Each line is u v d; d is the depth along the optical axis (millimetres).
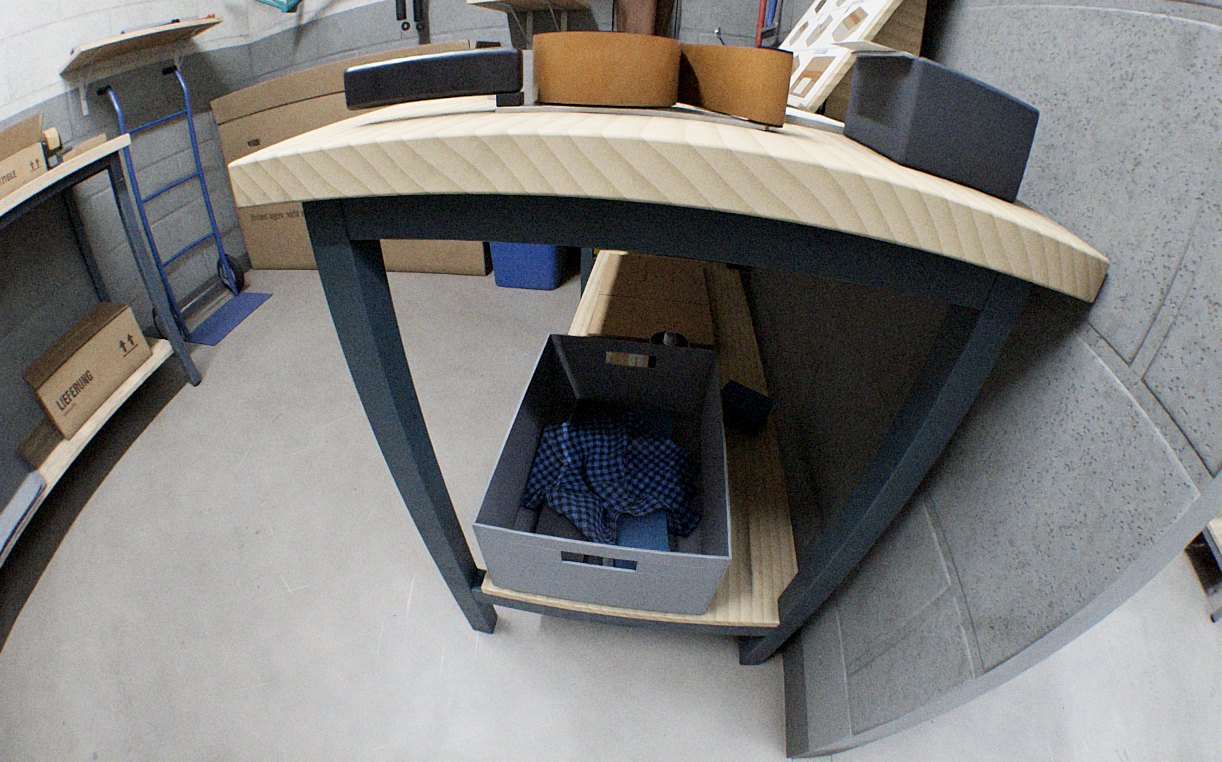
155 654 504
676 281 1299
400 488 458
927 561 376
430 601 764
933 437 324
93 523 670
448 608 758
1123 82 131
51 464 597
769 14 1058
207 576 689
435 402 1206
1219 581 504
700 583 512
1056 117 211
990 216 186
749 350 1092
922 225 199
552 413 874
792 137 253
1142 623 554
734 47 243
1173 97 91
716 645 732
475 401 1220
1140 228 148
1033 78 225
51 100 505
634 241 261
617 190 214
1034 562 229
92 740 274
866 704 402
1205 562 594
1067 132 203
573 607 588
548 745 577
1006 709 532
